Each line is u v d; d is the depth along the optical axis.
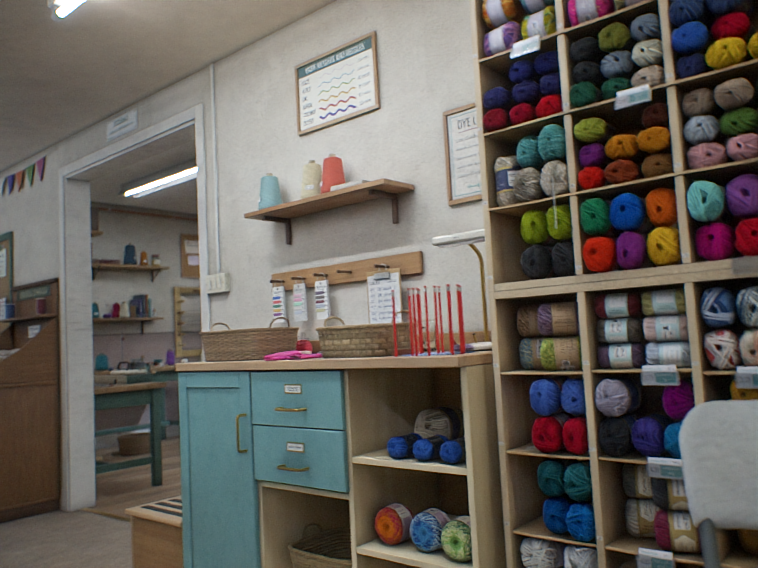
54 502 4.144
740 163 1.383
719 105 1.416
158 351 7.294
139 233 7.256
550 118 1.672
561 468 1.650
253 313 3.003
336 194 2.442
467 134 2.272
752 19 1.589
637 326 1.551
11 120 3.886
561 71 1.653
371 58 2.569
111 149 3.862
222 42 3.032
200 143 3.284
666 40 1.491
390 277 2.418
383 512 1.975
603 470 1.586
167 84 3.480
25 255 4.642
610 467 1.618
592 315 1.622
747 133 1.407
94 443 4.263
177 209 7.505
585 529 1.568
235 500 2.314
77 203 4.306
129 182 6.186
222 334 2.451
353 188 2.387
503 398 1.743
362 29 2.614
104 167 4.059
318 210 2.710
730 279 1.429
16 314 4.670
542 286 1.670
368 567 2.001
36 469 4.073
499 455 1.735
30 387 4.092
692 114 1.465
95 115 3.878
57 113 3.813
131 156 3.860
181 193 6.738
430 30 2.397
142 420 7.078
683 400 1.461
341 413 1.993
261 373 2.238
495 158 1.829
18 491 3.986
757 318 1.364
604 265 1.561
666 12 1.493
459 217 2.293
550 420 1.649
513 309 1.825
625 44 1.574
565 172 1.640
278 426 2.190
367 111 2.567
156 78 3.395
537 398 1.666
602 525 1.555
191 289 7.633
